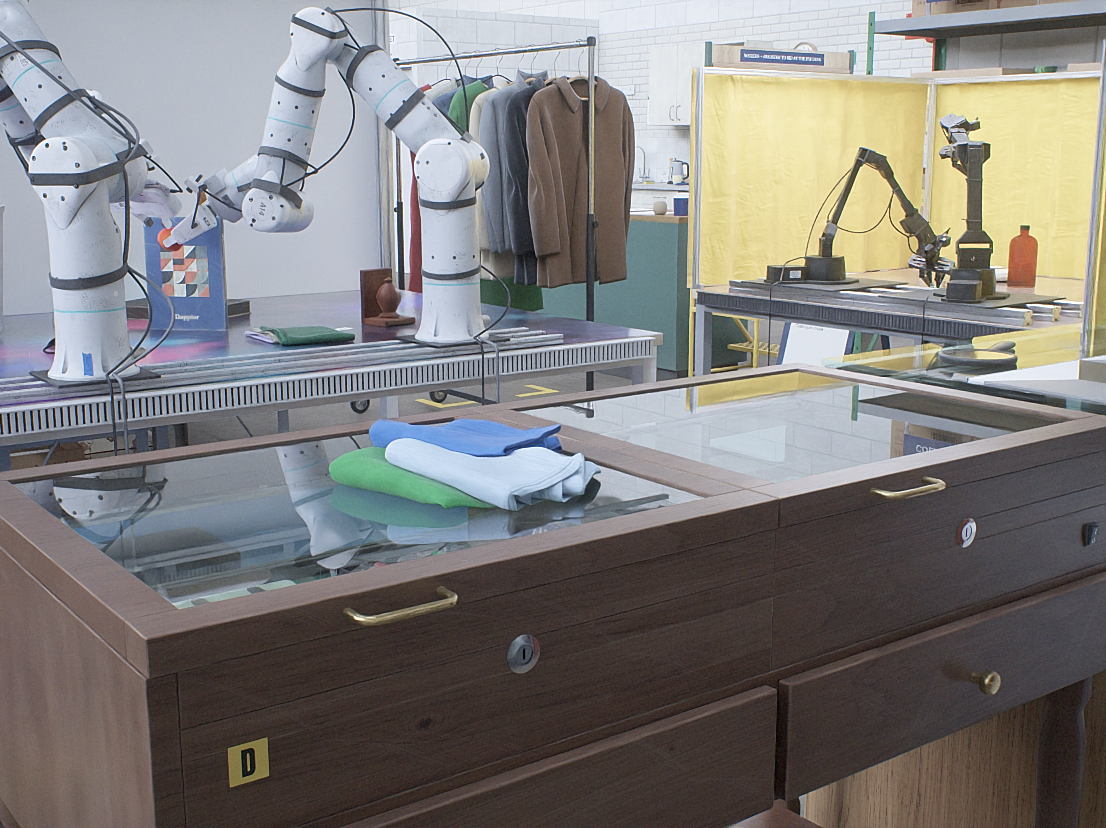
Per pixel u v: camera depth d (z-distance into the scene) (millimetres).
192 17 3641
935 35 5899
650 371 3126
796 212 4831
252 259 3855
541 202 5011
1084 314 3409
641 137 13301
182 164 3688
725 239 4602
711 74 4473
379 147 4013
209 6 3664
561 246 5115
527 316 3436
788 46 11597
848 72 10350
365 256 4075
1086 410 3482
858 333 5893
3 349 2886
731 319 7107
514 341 2879
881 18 10751
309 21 2746
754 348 6481
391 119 2821
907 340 8695
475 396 5919
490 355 2810
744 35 12008
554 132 5062
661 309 6955
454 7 15772
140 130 3604
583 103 5123
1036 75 4812
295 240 3927
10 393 2263
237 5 3711
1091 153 4724
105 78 3527
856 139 4979
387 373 2653
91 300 2337
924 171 5687
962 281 3747
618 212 5238
